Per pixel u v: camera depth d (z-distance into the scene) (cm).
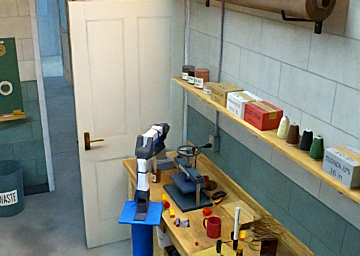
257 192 261.0
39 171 435.8
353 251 190.2
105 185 344.5
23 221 395.3
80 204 424.3
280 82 224.5
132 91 324.9
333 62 186.6
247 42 248.5
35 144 424.1
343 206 192.7
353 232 188.7
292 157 192.5
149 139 242.6
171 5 313.4
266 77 235.7
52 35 1025.7
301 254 221.3
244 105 232.5
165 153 321.9
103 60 307.5
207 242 233.6
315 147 185.2
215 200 270.2
